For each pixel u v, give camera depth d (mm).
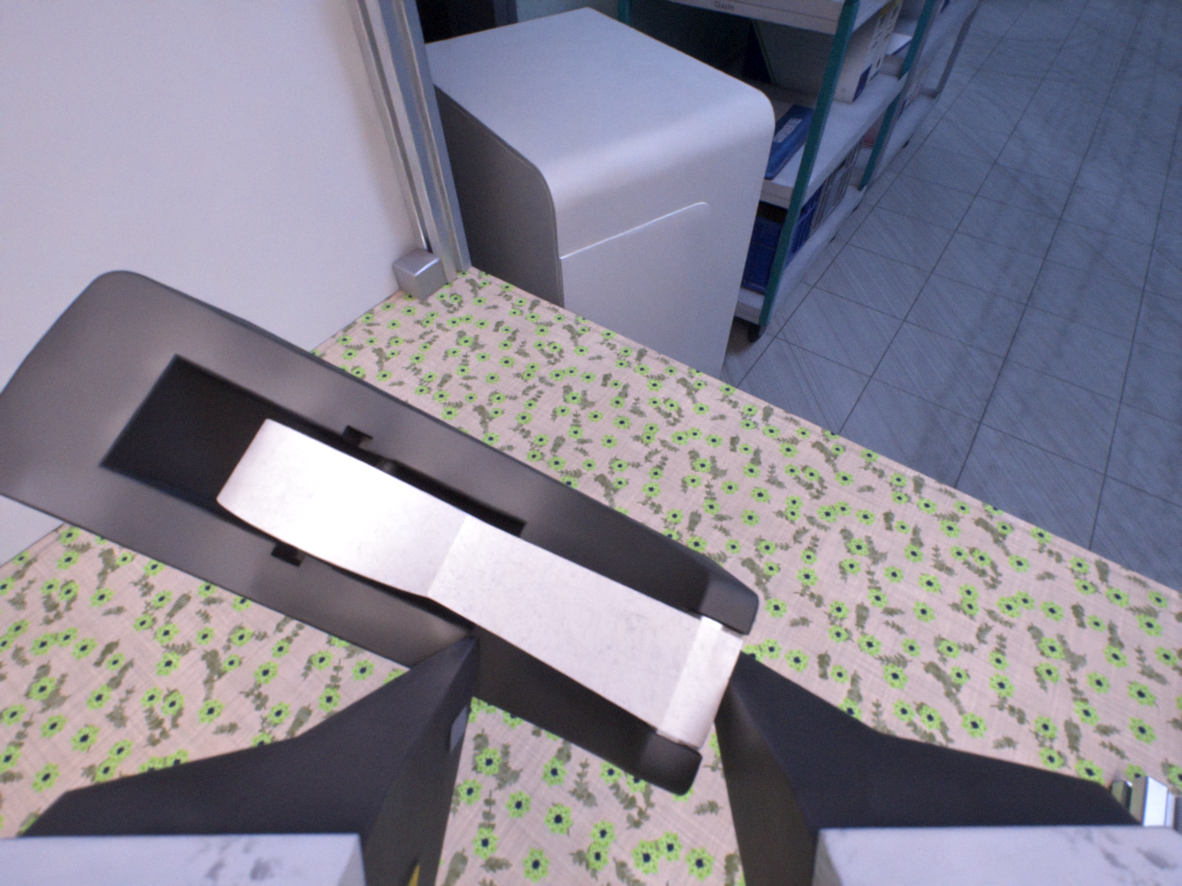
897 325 1834
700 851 342
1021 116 2733
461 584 122
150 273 449
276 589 125
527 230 811
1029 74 3026
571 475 506
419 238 643
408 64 514
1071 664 407
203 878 55
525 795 360
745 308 1601
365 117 537
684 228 863
